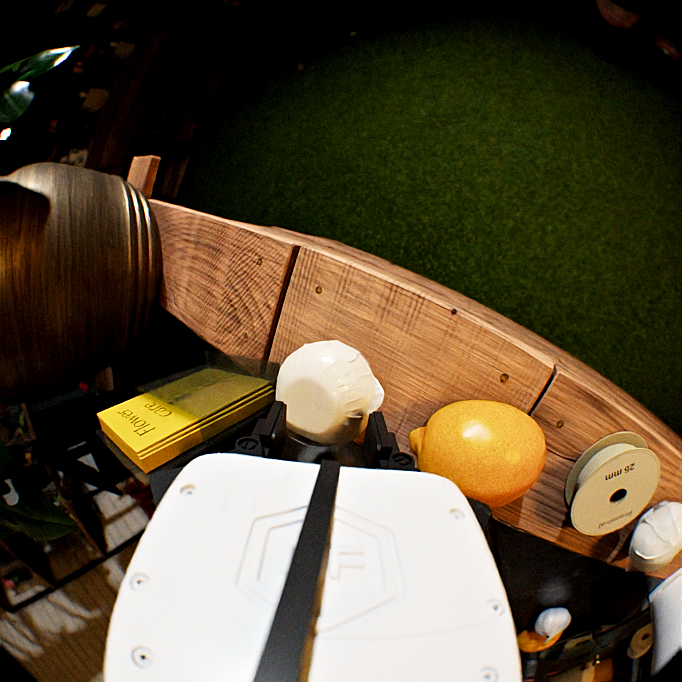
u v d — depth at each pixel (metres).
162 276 0.340
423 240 1.025
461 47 0.672
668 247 0.521
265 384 0.272
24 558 0.319
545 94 0.601
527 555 0.195
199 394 0.244
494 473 0.134
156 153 1.428
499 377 0.186
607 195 0.626
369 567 0.055
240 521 0.063
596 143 0.575
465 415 0.156
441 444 0.154
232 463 0.085
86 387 0.763
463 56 0.688
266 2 0.796
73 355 0.220
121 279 0.251
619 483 0.124
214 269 0.287
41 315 0.162
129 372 0.464
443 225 0.973
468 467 0.140
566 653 0.148
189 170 1.497
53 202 0.149
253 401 0.252
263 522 0.064
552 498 0.178
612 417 0.146
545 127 0.670
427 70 0.787
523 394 0.181
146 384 0.431
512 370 0.181
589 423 0.157
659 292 0.595
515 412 0.151
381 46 0.816
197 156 1.444
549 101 0.606
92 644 0.315
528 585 0.197
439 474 0.151
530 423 0.146
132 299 0.273
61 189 0.157
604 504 0.131
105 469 0.341
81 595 0.503
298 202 1.218
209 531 0.057
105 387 0.841
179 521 0.058
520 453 0.133
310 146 1.124
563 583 0.176
